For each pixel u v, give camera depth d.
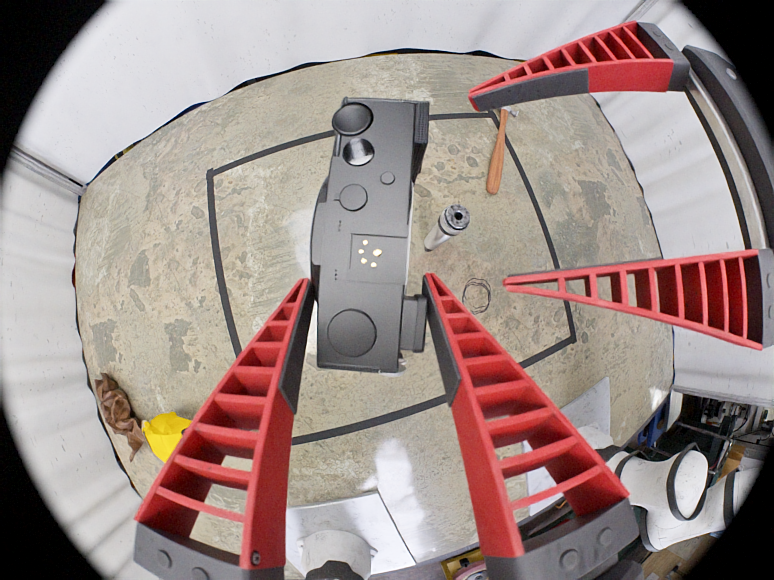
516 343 0.485
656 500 0.163
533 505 0.452
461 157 0.501
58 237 0.281
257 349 0.074
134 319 0.388
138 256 0.399
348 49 0.462
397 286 0.095
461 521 0.442
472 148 0.507
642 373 0.538
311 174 0.461
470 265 0.484
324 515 0.398
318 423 0.429
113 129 0.310
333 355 0.097
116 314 0.379
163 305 0.403
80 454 0.201
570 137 0.558
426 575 1.069
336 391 0.438
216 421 0.056
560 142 0.549
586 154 0.562
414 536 0.427
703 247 0.402
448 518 0.440
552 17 0.357
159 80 0.291
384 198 0.093
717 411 1.130
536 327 0.493
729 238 0.285
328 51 0.453
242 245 0.435
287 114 0.464
